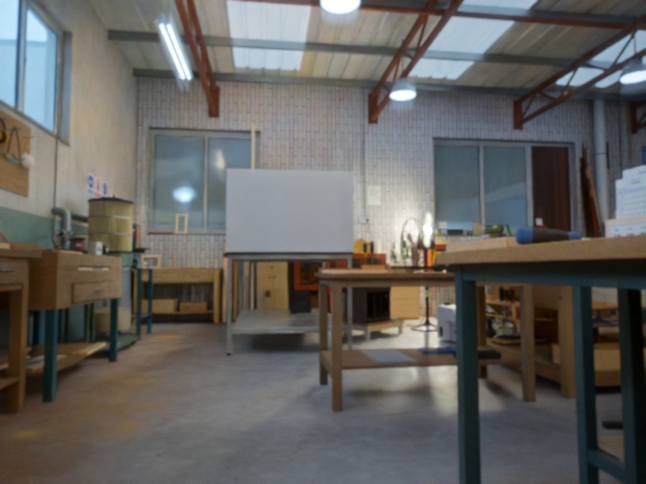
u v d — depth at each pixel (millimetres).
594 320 5937
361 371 3313
